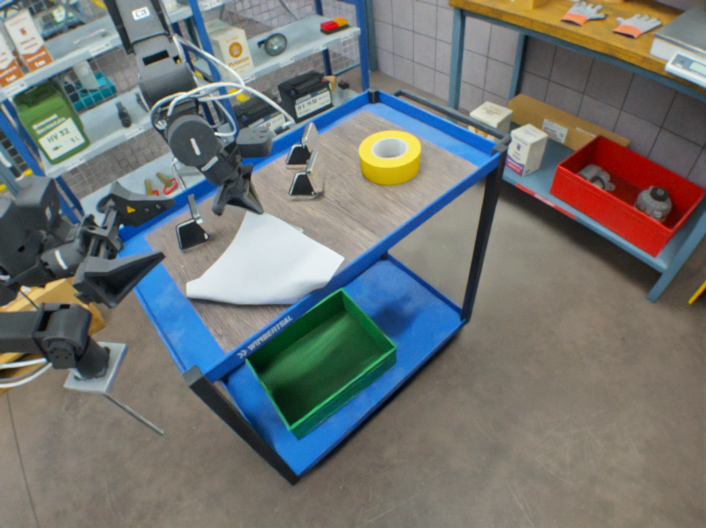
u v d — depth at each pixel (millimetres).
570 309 1563
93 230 450
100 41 1486
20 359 1659
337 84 2676
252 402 1315
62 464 1346
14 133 1424
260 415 1284
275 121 2281
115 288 444
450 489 1205
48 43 1621
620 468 1175
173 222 886
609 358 1414
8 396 1542
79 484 1297
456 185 821
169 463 1331
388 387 1303
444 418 1349
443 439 1305
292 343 1433
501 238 1835
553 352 1457
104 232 454
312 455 1189
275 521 1192
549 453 1236
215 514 1216
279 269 687
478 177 866
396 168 859
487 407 1357
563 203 1683
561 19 1248
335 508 1203
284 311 663
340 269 751
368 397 1288
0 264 424
